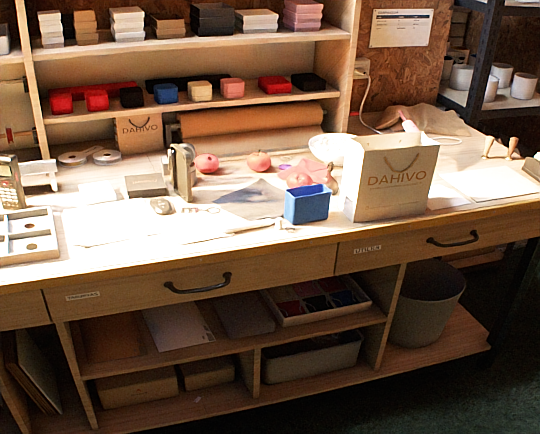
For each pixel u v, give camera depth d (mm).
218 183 1566
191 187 1441
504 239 1638
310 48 1830
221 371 1791
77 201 1465
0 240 1287
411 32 1912
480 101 1975
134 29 1453
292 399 1806
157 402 1754
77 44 1452
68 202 1459
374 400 1959
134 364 1538
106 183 1494
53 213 1411
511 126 3998
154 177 1529
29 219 1373
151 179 1519
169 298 1370
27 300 1244
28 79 1398
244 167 1652
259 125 1762
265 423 1864
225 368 1790
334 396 1977
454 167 1693
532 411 1914
